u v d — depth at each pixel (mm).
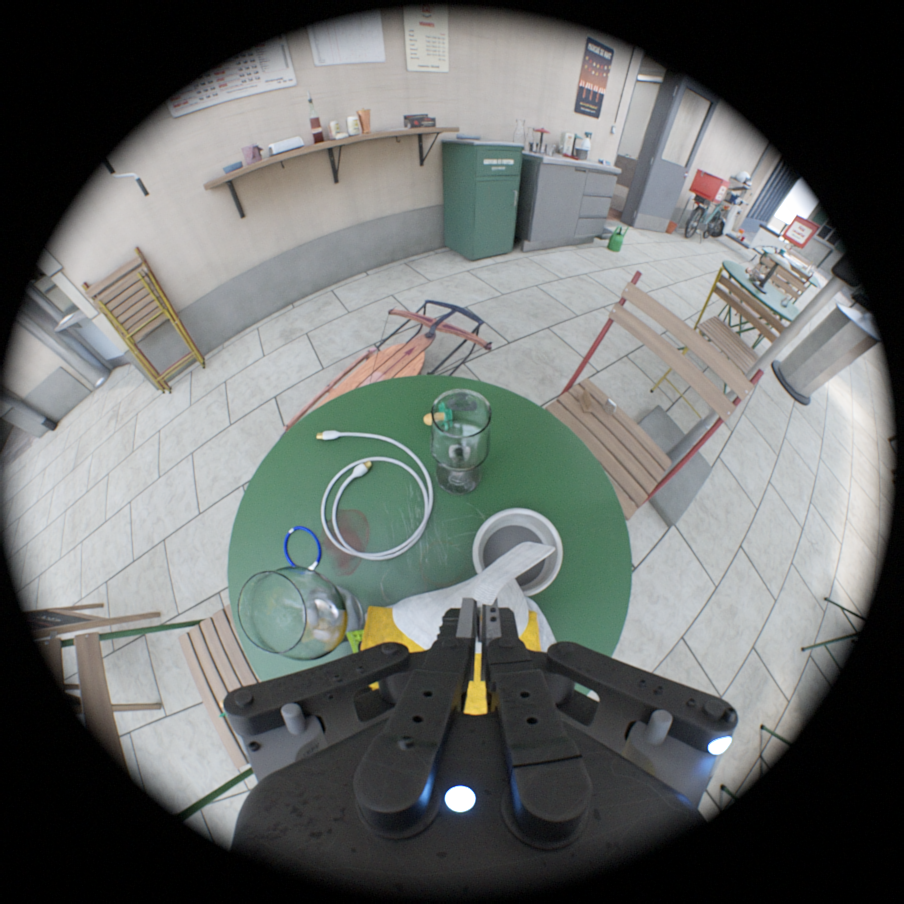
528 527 379
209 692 423
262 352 1623
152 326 1175
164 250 985
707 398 526
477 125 1311
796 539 930
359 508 404
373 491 415
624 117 1494
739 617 810
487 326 1631
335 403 489
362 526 392
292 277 1698
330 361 1531
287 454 445
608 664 63
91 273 767
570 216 1918
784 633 720
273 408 1396
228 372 1561
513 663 73
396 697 75
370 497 411
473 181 1420
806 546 901
